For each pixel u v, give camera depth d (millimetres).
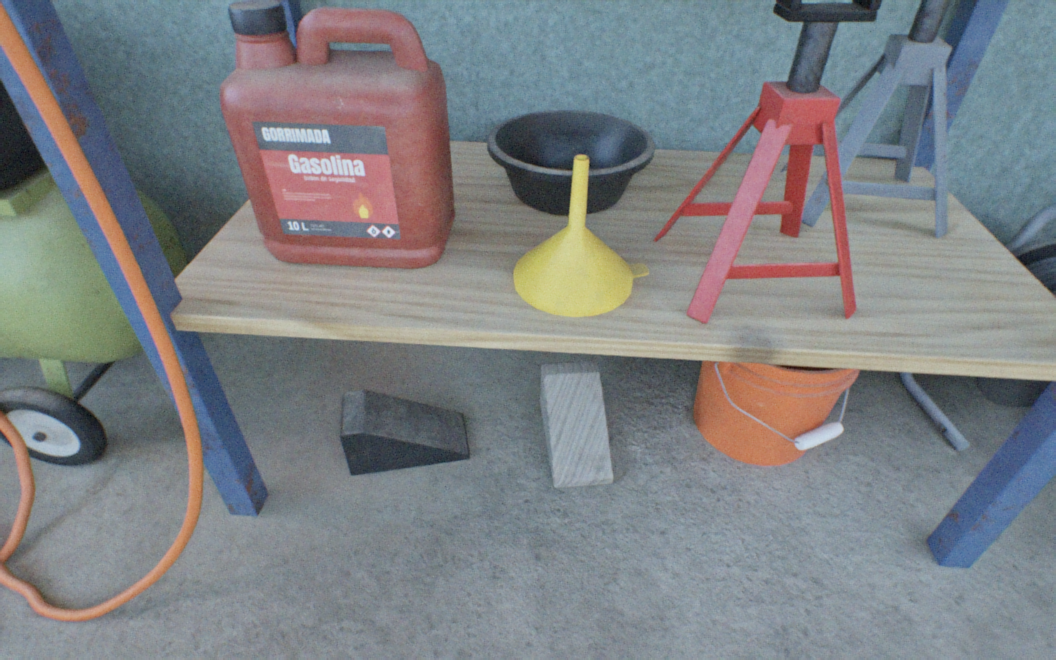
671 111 872
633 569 719
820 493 805
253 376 963
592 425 829
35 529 749
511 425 890
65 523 756
